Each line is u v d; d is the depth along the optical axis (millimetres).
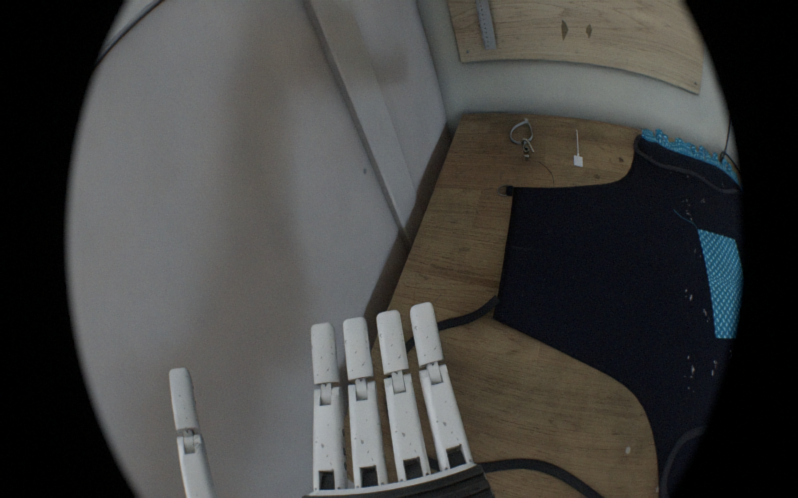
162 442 138
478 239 442
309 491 350
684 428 125
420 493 71
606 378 239
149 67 119
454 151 604
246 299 261
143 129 130
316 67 314
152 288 155
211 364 216
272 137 274
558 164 467
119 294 118
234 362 244
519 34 469
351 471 293
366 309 481
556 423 242
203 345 208
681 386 160
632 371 222
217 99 200
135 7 73
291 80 283
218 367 224
